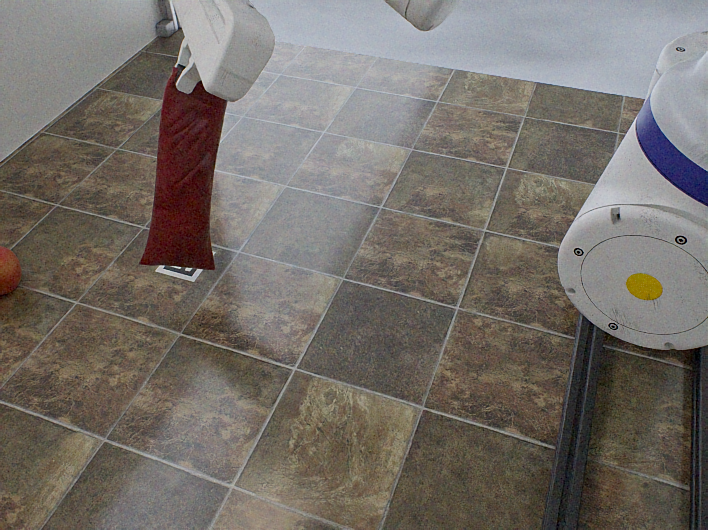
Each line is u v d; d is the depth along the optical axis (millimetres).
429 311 866
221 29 630
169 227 800
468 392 775
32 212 1034
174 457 726
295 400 774
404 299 882
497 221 989
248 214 1016
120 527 671
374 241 965
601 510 671
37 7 1131
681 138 490
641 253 550
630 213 534
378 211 1013
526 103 1221
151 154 1137
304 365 810
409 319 857
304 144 1146
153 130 1190
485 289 891
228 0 620
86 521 677
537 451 719
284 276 919
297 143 1148
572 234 579
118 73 1342
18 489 704
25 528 673
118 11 1322
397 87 1274
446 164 1094
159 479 708
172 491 698
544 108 1207
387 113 1209
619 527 658
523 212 1002
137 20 1383
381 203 1026
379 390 781
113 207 1037
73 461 725
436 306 872
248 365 812
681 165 497
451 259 934
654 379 781
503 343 825
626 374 787
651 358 803
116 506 687
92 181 1086
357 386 786
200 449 732
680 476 694
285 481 702
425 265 927
